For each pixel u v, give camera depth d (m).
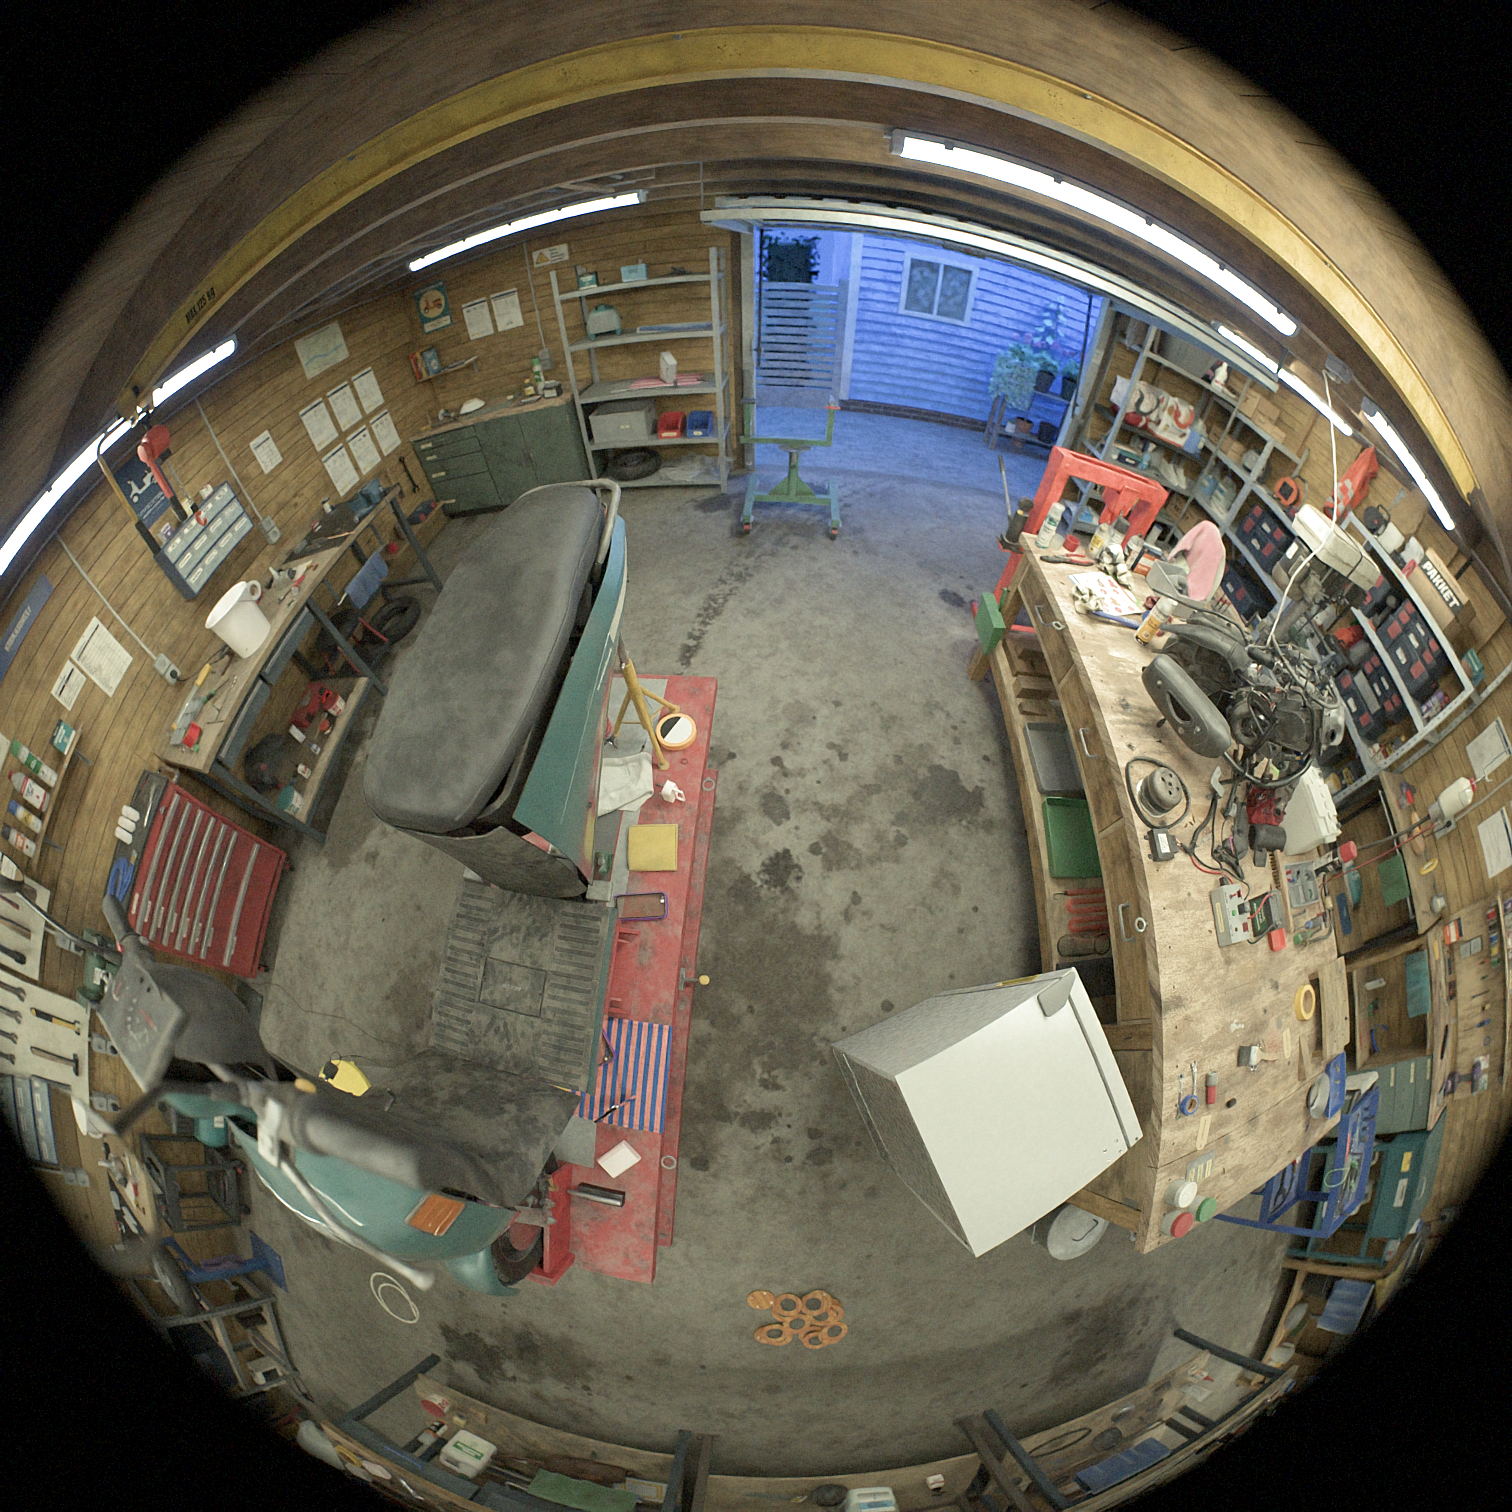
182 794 0.978
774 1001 1.547
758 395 4.090
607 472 3.194
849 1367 0.708
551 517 0.796
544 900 0.939
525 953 0.878
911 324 3.199
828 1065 1.426
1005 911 1.689
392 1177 0.144
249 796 1.294
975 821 1.889
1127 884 0.995
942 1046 0.776
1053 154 0.287
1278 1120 0.483
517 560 0.729
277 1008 1.315
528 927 0.907
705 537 2.863
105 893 0.595
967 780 1.987
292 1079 0.359
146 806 0.831
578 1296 0.881
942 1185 0.607
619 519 0.987
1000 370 3.080
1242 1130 0.511
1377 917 1.041
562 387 2.532
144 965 0.141
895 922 1.687
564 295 1.796
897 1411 0.513
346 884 1.687
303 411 1.432
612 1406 0.526
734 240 1.780
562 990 0.843
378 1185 0.241
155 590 0.863
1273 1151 0.435
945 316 3.094
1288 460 1.549
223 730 1.118
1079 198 0.371
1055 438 3.741
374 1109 0.372
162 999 0.130
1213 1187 0.450
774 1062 1.434
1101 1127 0.615
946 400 3.872
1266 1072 0.575
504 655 0.658
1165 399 1.911
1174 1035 0.695
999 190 0.624
